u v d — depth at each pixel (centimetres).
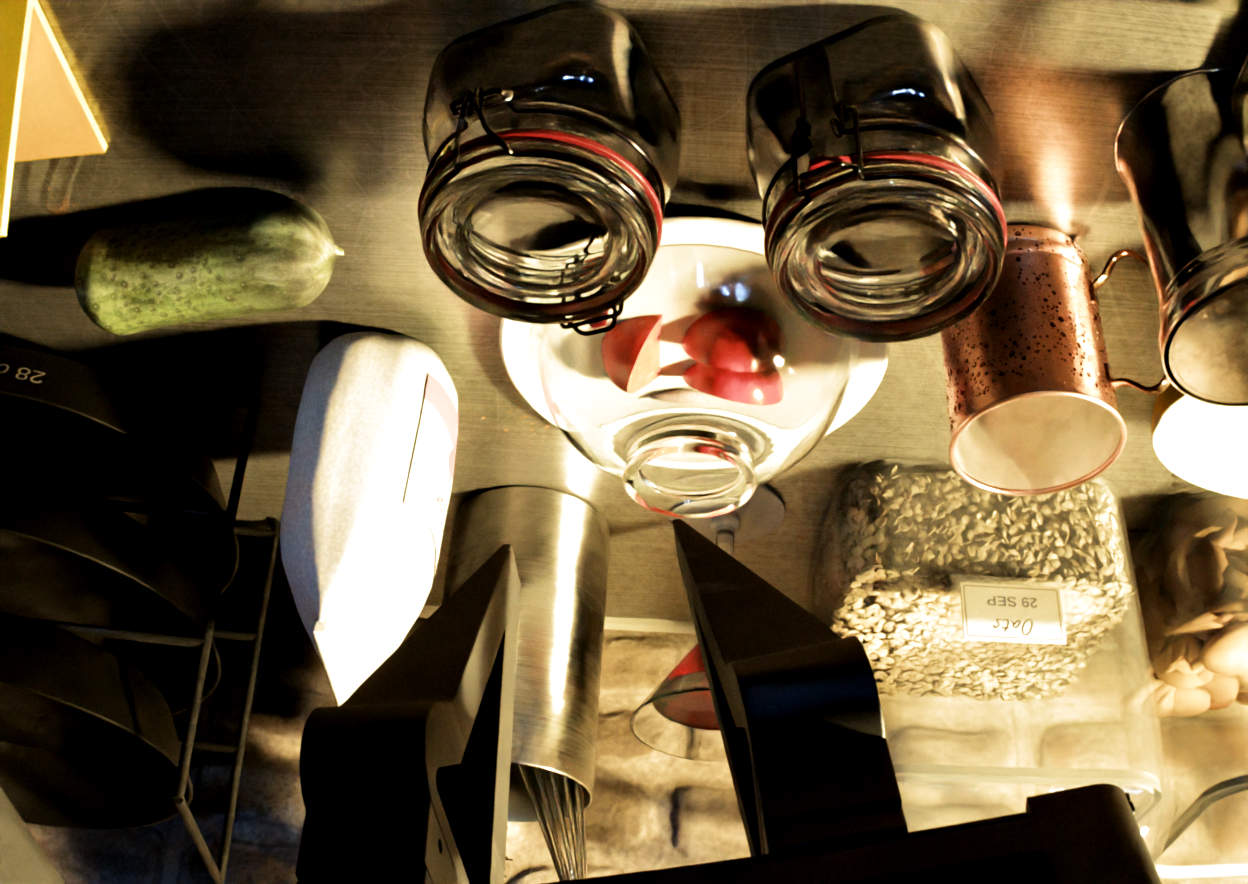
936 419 79.4
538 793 85.4
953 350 64.9
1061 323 62.2
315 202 67.4
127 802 81.1
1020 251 64.7
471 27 58.2
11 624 67.1
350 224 68.6
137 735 68.1
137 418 75.3
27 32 56.4
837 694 19.4
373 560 66.5
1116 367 74.6
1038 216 65.5
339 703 69.9
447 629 23.6
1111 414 63.9
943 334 66.7
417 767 19.5
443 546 93.9
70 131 63.0
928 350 74.3
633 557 93.7
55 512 69.9
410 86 61.0
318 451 69.0
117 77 60.9
